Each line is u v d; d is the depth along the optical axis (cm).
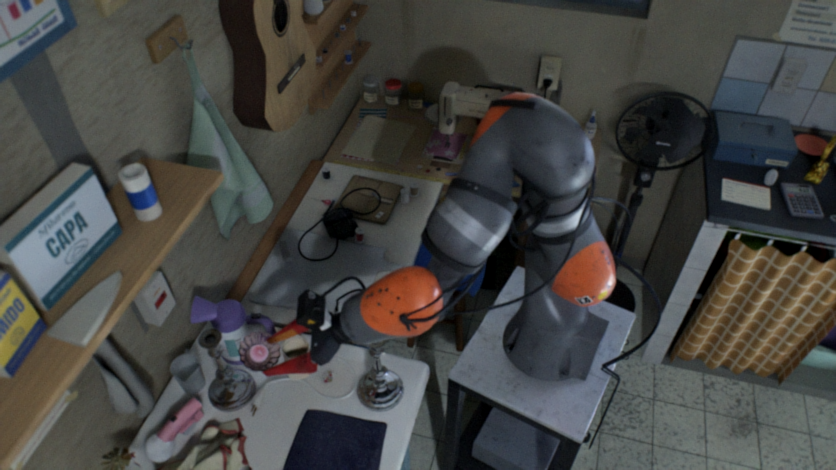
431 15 231.4
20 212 96.9
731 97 220.4
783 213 192.1
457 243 110.6
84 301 103.1
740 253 197.3
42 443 119.7
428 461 228.9
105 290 104.7
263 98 162.8
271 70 162.8
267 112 165.3
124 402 128.4
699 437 233.7
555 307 152.9
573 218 123.9
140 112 130.1
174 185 125.4
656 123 203.3
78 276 107.8
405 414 150.6
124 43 121.2
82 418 130.1
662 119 196.4
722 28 205.0
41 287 100.5
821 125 218.1
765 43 204.0
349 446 144.2
